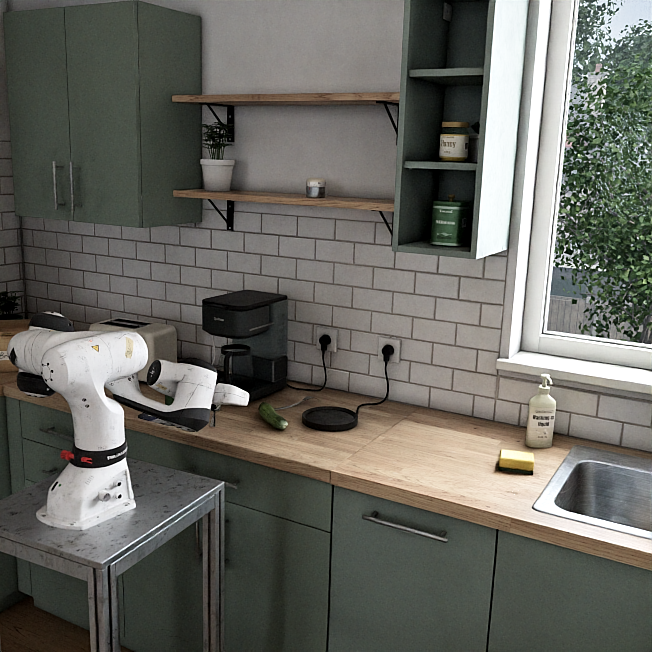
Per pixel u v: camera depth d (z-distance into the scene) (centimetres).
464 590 189.5
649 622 167.9
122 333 172.0
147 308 306.1
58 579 270.5
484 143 196.7
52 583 272.7
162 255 297.0
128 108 248.5
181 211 273.3
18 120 275.1
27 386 188.2
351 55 243.0
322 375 270.1
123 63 246.1
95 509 166.7
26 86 269.9
